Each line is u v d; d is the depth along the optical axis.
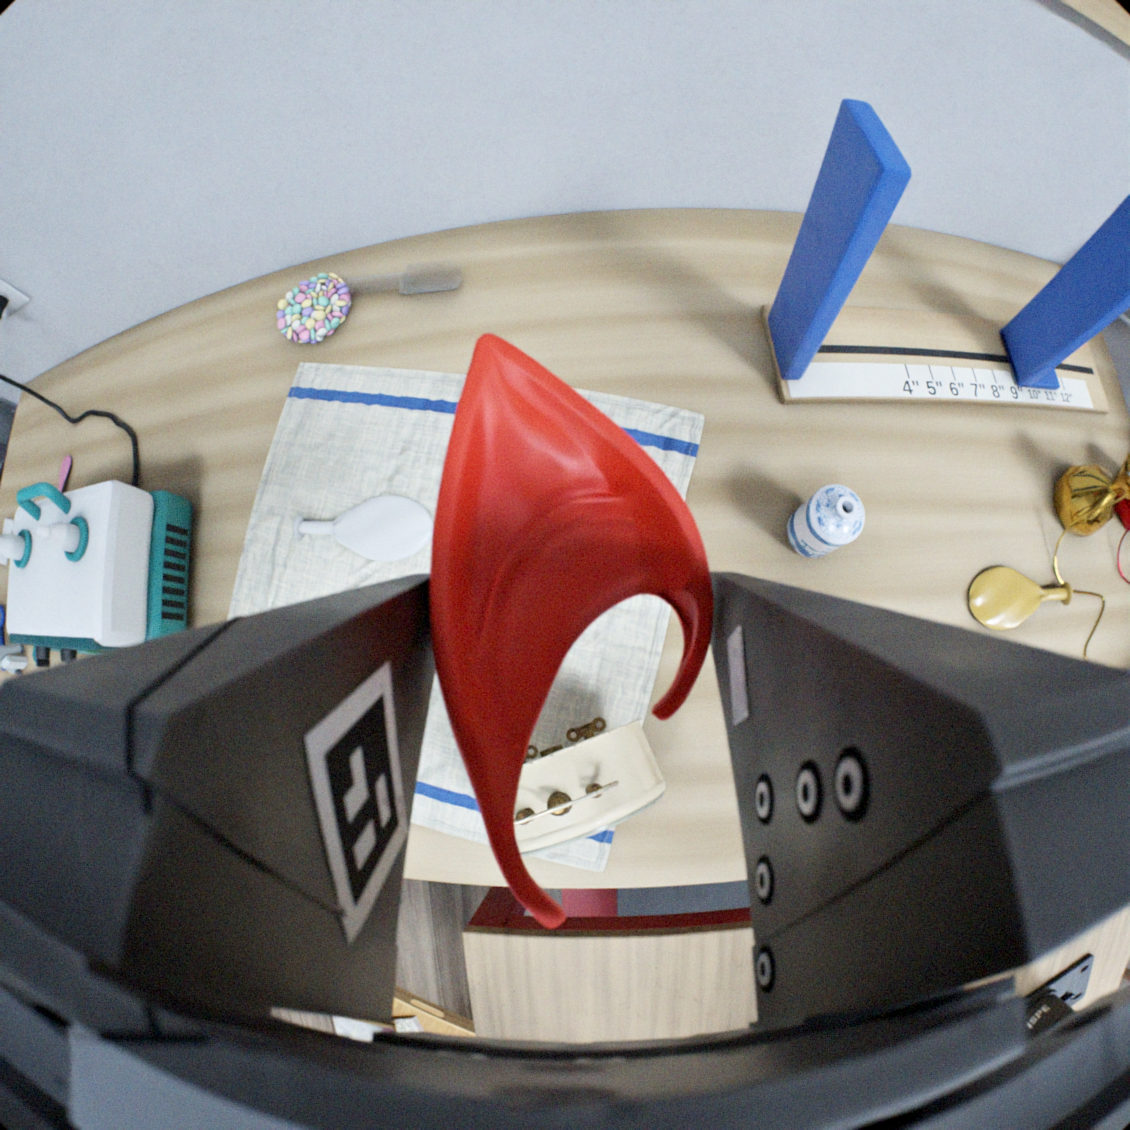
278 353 0.482
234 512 0.463
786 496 0.412
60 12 0.096
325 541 0.447
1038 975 0.329
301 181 0.383
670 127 0.358
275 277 0.499
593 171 0.415
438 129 0.352
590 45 0.275
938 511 0.396
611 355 0.443
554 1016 0.394
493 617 0.113
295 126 0.316
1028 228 0.377
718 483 0.419
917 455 0.404
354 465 0.453
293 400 0.470
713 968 0.387
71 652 0.372
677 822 0.389
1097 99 0.169
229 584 0.454
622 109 0.340
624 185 0.434
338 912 0.057
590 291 0.453
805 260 0.306
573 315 0.452
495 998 0.401
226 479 0.469
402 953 1.150
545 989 0.399
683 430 0.427
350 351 0.471
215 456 0.475
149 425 0.495
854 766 0.050
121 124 0.239
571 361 0.446
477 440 0.112
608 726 0.403
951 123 0.283
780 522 0.410
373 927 0.067
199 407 0.487
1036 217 0.356
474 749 0.105
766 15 0.229
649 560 0.117
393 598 0.089
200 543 0.464
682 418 0.428
